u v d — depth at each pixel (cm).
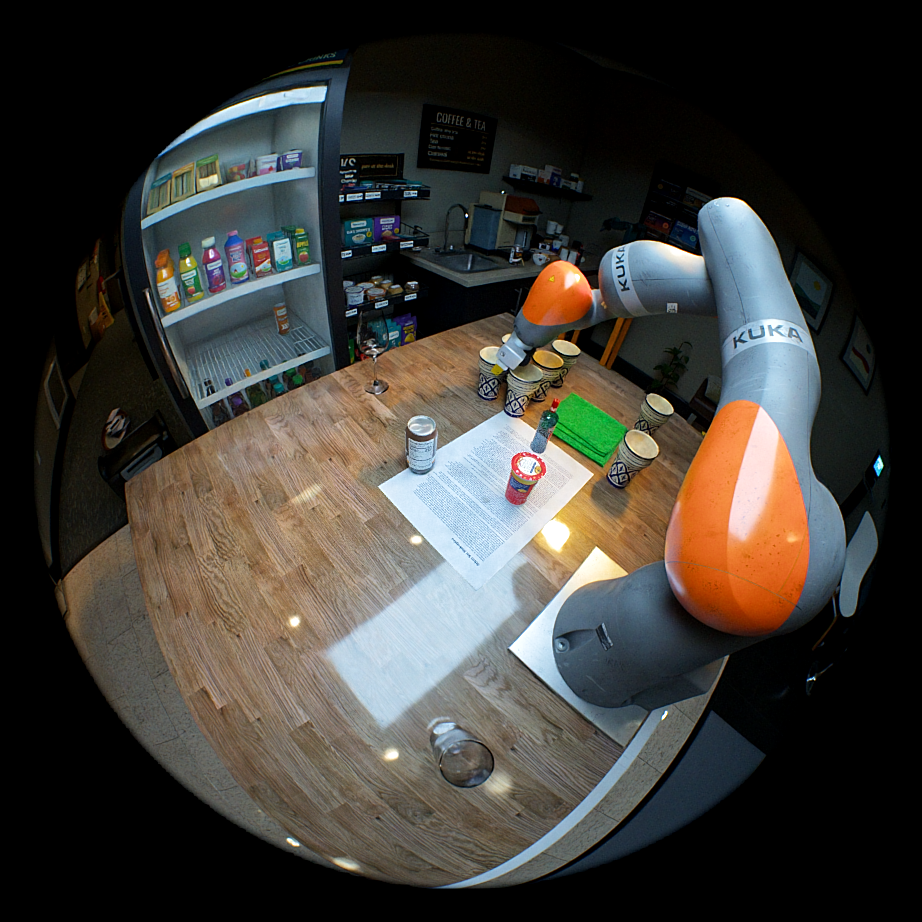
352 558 56.9
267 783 27.9
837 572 14.3
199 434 87.0
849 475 135.2
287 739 34.5
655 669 32.3
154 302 54.1
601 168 189.7
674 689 35.7
